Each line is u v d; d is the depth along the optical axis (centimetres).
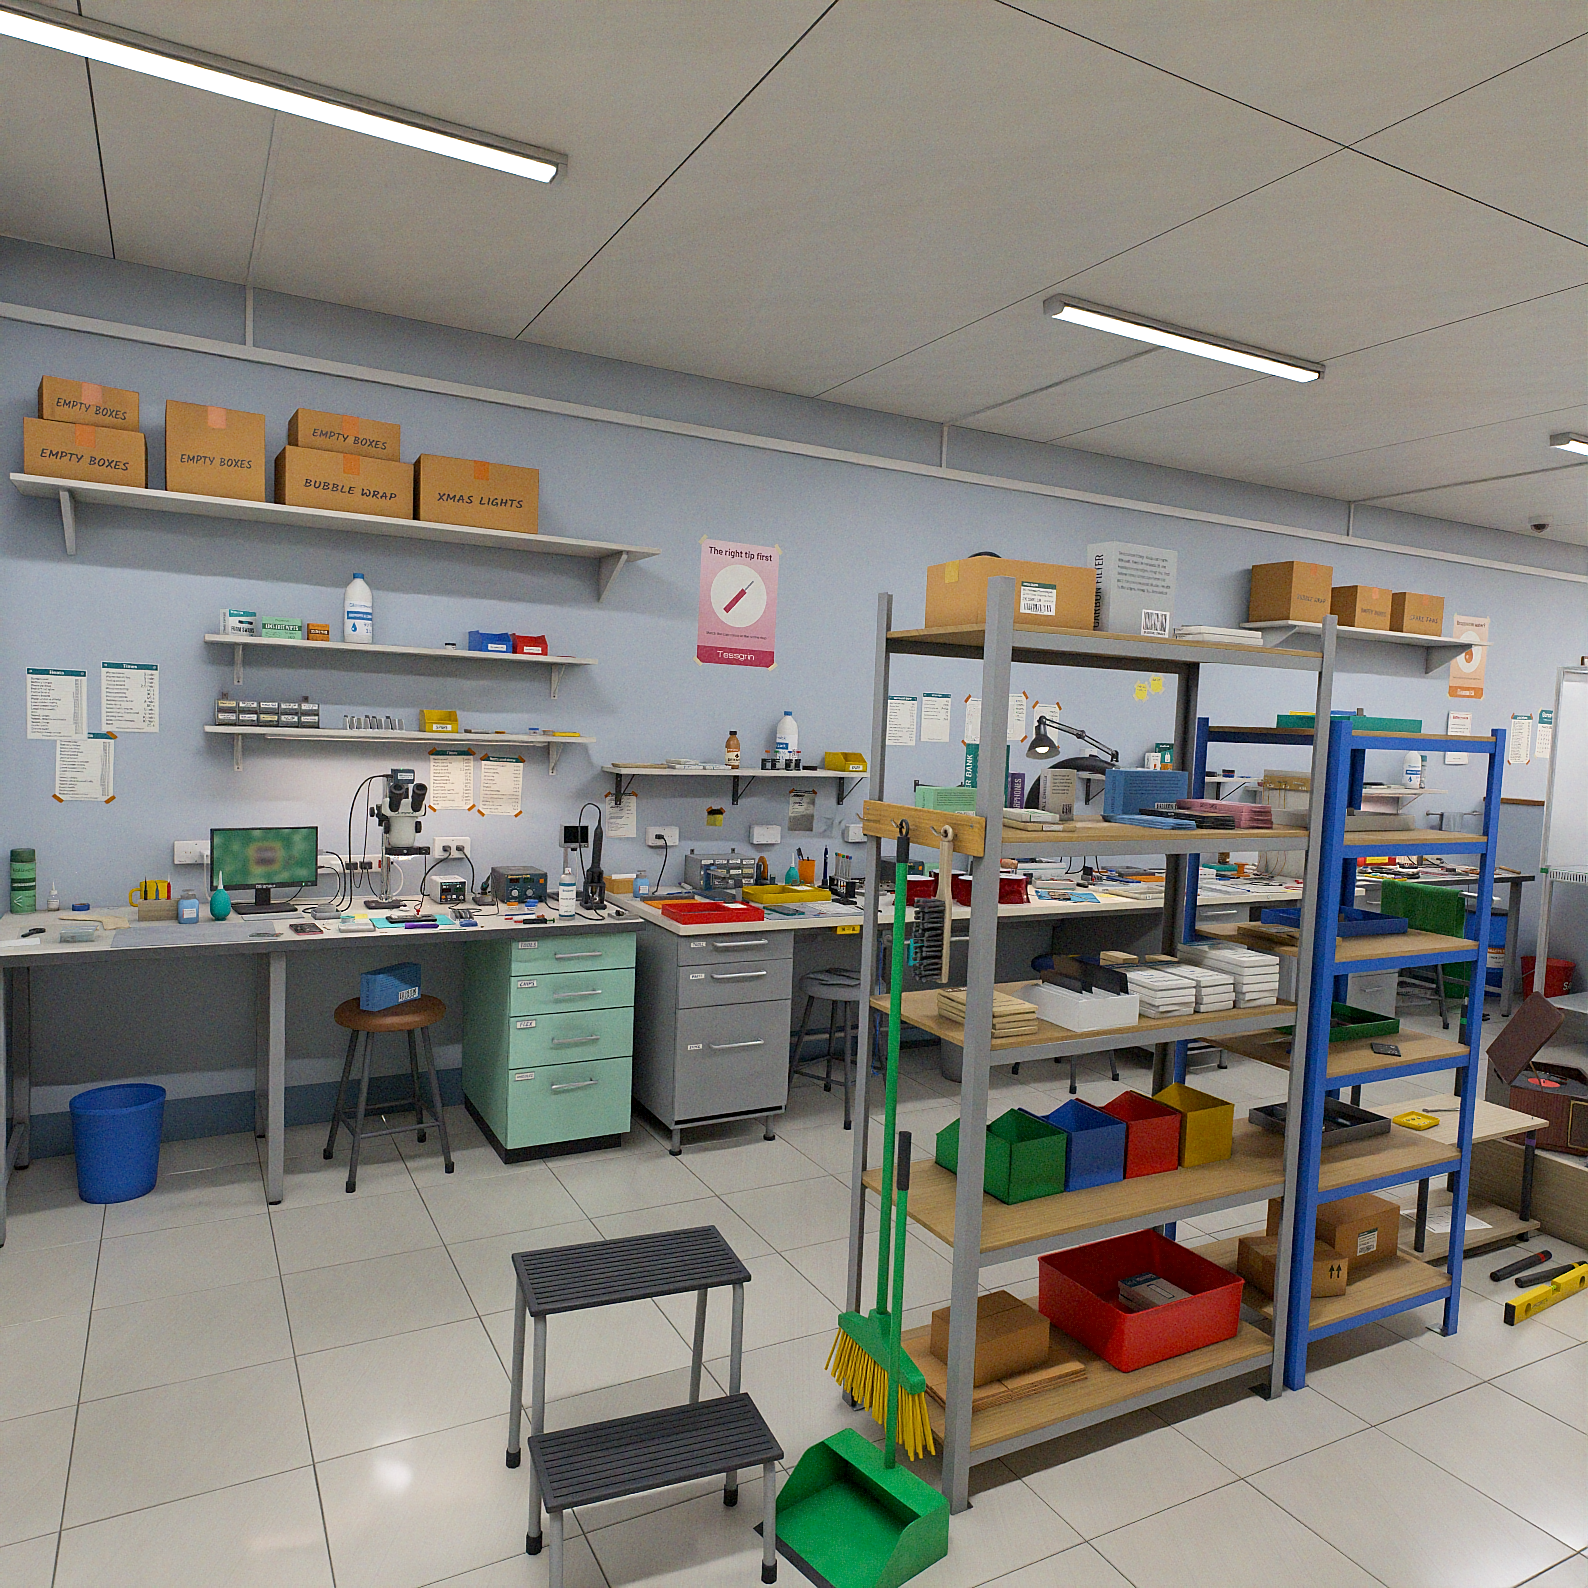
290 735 364.7
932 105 241.3
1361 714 275.1
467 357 397.8
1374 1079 262.6
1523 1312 293.4
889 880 462.0
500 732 405.3
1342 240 299.1
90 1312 270.7
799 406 460.2
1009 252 313.7
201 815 370.4
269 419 370.3
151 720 361.2
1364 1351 275.6
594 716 430.2
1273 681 606.3
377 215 307.3
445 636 401.9
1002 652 201.3
